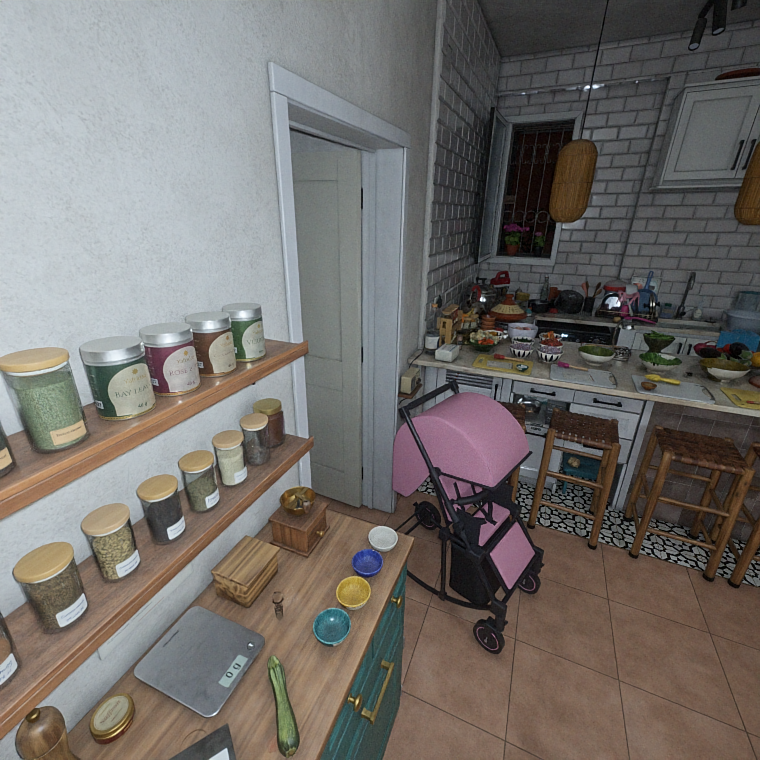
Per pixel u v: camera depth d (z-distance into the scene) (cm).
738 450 228.7
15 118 56.5
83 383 69.8
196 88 81.1
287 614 99.8
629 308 346.3
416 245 232.0
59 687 75.5
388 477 250.7
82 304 67.6
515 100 361.2
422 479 184.3
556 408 250.6
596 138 348.6
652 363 227.5
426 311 261.3
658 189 324.8
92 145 65.5
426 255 245.7
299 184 205.4
